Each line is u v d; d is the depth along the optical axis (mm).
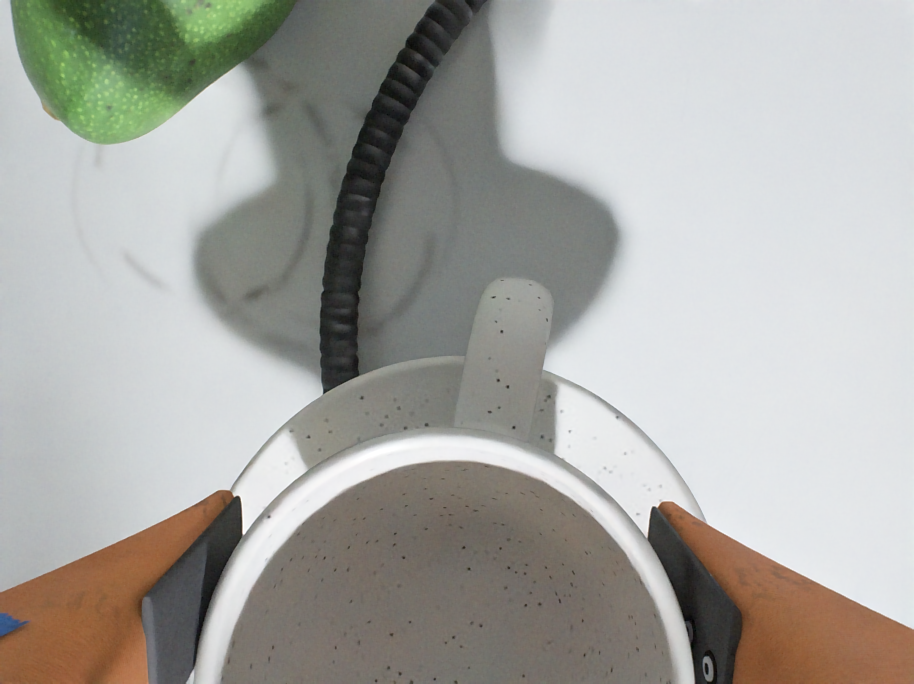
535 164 185
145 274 192
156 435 196
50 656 70
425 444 103
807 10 178
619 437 151
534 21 181
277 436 153
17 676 66
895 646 75
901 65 178
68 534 200
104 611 79
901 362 186
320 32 183
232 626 102
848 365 187
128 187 189
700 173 183
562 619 143
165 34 143
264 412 194
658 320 188
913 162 181
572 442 155
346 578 140
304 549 121
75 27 140
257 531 100
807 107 180
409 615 150
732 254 185
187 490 197
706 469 191
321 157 186
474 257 188
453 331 190
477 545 152
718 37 179
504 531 147
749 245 185
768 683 77
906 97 179
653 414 190
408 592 151
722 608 87
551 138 184
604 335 188
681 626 95
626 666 117
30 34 145
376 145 175
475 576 152
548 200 185
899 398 187
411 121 185
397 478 124
